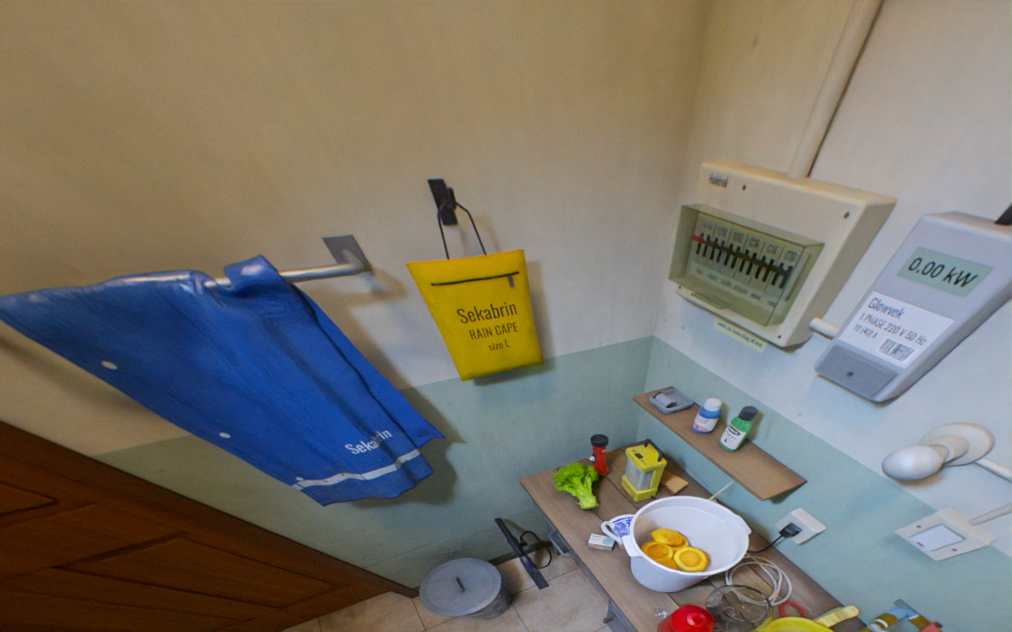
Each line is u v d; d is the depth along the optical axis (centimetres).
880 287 41.3
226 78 34.4
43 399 49.0
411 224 49.7
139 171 36.7
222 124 36.4
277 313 47.0
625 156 53.5
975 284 34.9
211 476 69.7
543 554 181.2
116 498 72.2
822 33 37.5
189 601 110.1
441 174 46.6
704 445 78.6
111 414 53.8
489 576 132.9
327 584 137.2
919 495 56.2
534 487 105.3
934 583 62.7
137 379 45.8
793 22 38.8
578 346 80.7
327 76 36.6
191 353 46.2
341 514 95.4
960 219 34.4
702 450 77.6
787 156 45.8
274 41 33.8
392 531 112.6
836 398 58.5
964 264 34.8
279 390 52.2
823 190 40.6
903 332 41.8
